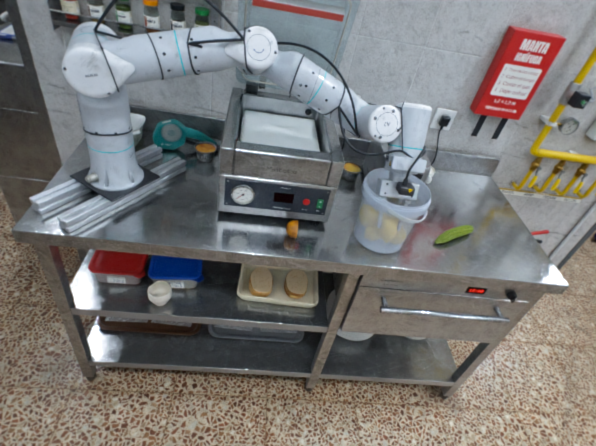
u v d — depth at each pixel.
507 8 1.330
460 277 1.238
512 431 1.801
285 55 1.069
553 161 1.740
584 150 1.708
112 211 1.174
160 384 1.683
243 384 1.745
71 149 1.631
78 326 1.410
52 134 1.583
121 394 1.626
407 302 1.334
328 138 1.226
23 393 1.569
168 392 1.664
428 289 1.291
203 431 1.573
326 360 1.724
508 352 2.135
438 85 1.496
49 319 1.821
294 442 1.600
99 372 1.678
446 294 1.313
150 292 1.383
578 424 1.887
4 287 1.907
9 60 1.551
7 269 1.986
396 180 1.137
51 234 1.069
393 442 1.669
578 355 2.206
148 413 1.589
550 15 1.350
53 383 1.615
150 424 1.560
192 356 1.631
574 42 1.411
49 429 1.490
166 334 1.686
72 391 1.604
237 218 1.248
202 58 0.956
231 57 0.968
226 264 1.589
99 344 1.603
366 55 1.415
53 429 1.492
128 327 1.675
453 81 1.488
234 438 1.573
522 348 2.173
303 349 1.746
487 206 1.562
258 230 1.222
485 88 1.463
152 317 1.372
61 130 1.574
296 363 1.688
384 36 1.375
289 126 1.353
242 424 1.618
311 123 1.400
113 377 1.672
